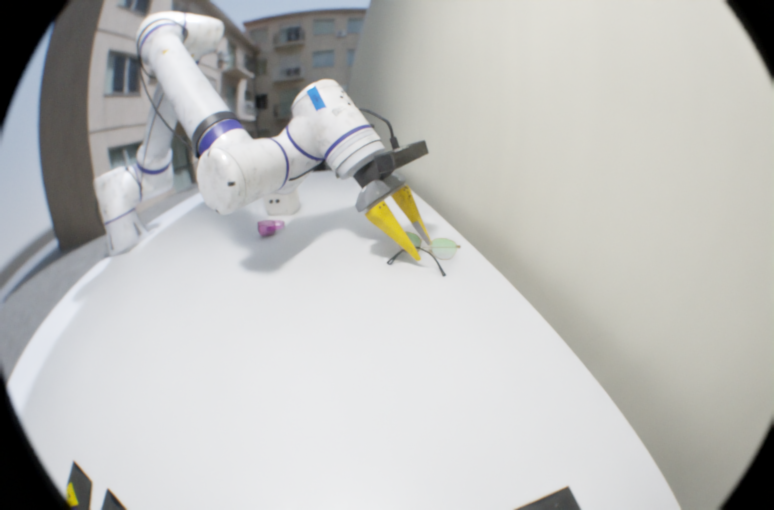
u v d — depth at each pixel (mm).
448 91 600
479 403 195
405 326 296
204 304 308
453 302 336
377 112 1745
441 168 749
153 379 166
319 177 1229
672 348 128
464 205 637
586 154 246
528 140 357
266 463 131
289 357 243
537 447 142
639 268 188
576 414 160
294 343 263
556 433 149
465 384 217
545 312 369
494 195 494
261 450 141
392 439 167
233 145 262
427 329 290
